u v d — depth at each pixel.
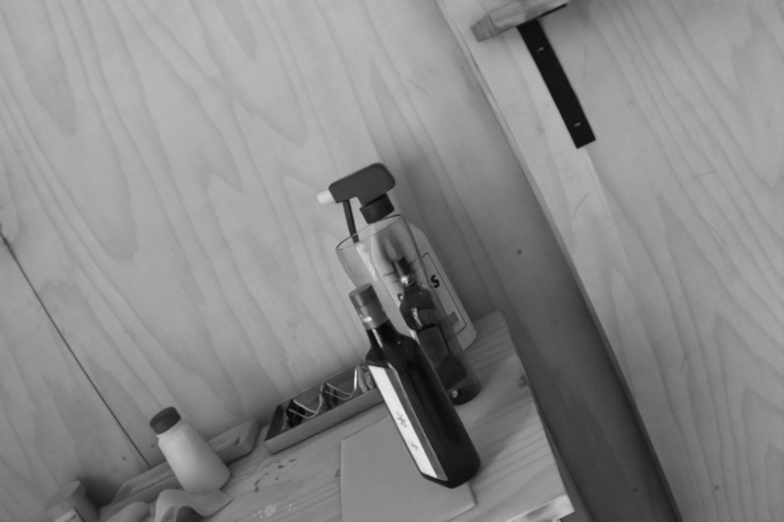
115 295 0.925
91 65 0.818
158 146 0.859
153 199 0.882
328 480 0.731
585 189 0.791
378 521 0.608
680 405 0.887
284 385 0.974
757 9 0.717
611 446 1.018
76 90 0.828
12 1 0.778
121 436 0.998
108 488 1.028
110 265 0.910
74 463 1.013
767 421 0.899
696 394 0.882
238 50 0.822
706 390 0.880
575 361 0.971
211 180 0.877
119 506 0.930
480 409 0.705
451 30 0.802
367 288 0.555
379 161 0.875
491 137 0.868
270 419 0.991
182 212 0.890
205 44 0.817
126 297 0.926
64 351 0.950
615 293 0.834
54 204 0.878
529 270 0.927
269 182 0.880
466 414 0.711
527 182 0.888
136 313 0.934
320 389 0.947
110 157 0.861
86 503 0.961
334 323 0.946
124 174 0.869
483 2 0.719
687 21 0.725
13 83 0.818
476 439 0.658
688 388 0.879
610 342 0.855
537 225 0.907
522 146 0.774
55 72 0.817
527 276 0.929
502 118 0.777
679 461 0.915
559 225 0.805
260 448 0.902
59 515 0.929
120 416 0.987
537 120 0.764
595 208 0.799
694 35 0.730
